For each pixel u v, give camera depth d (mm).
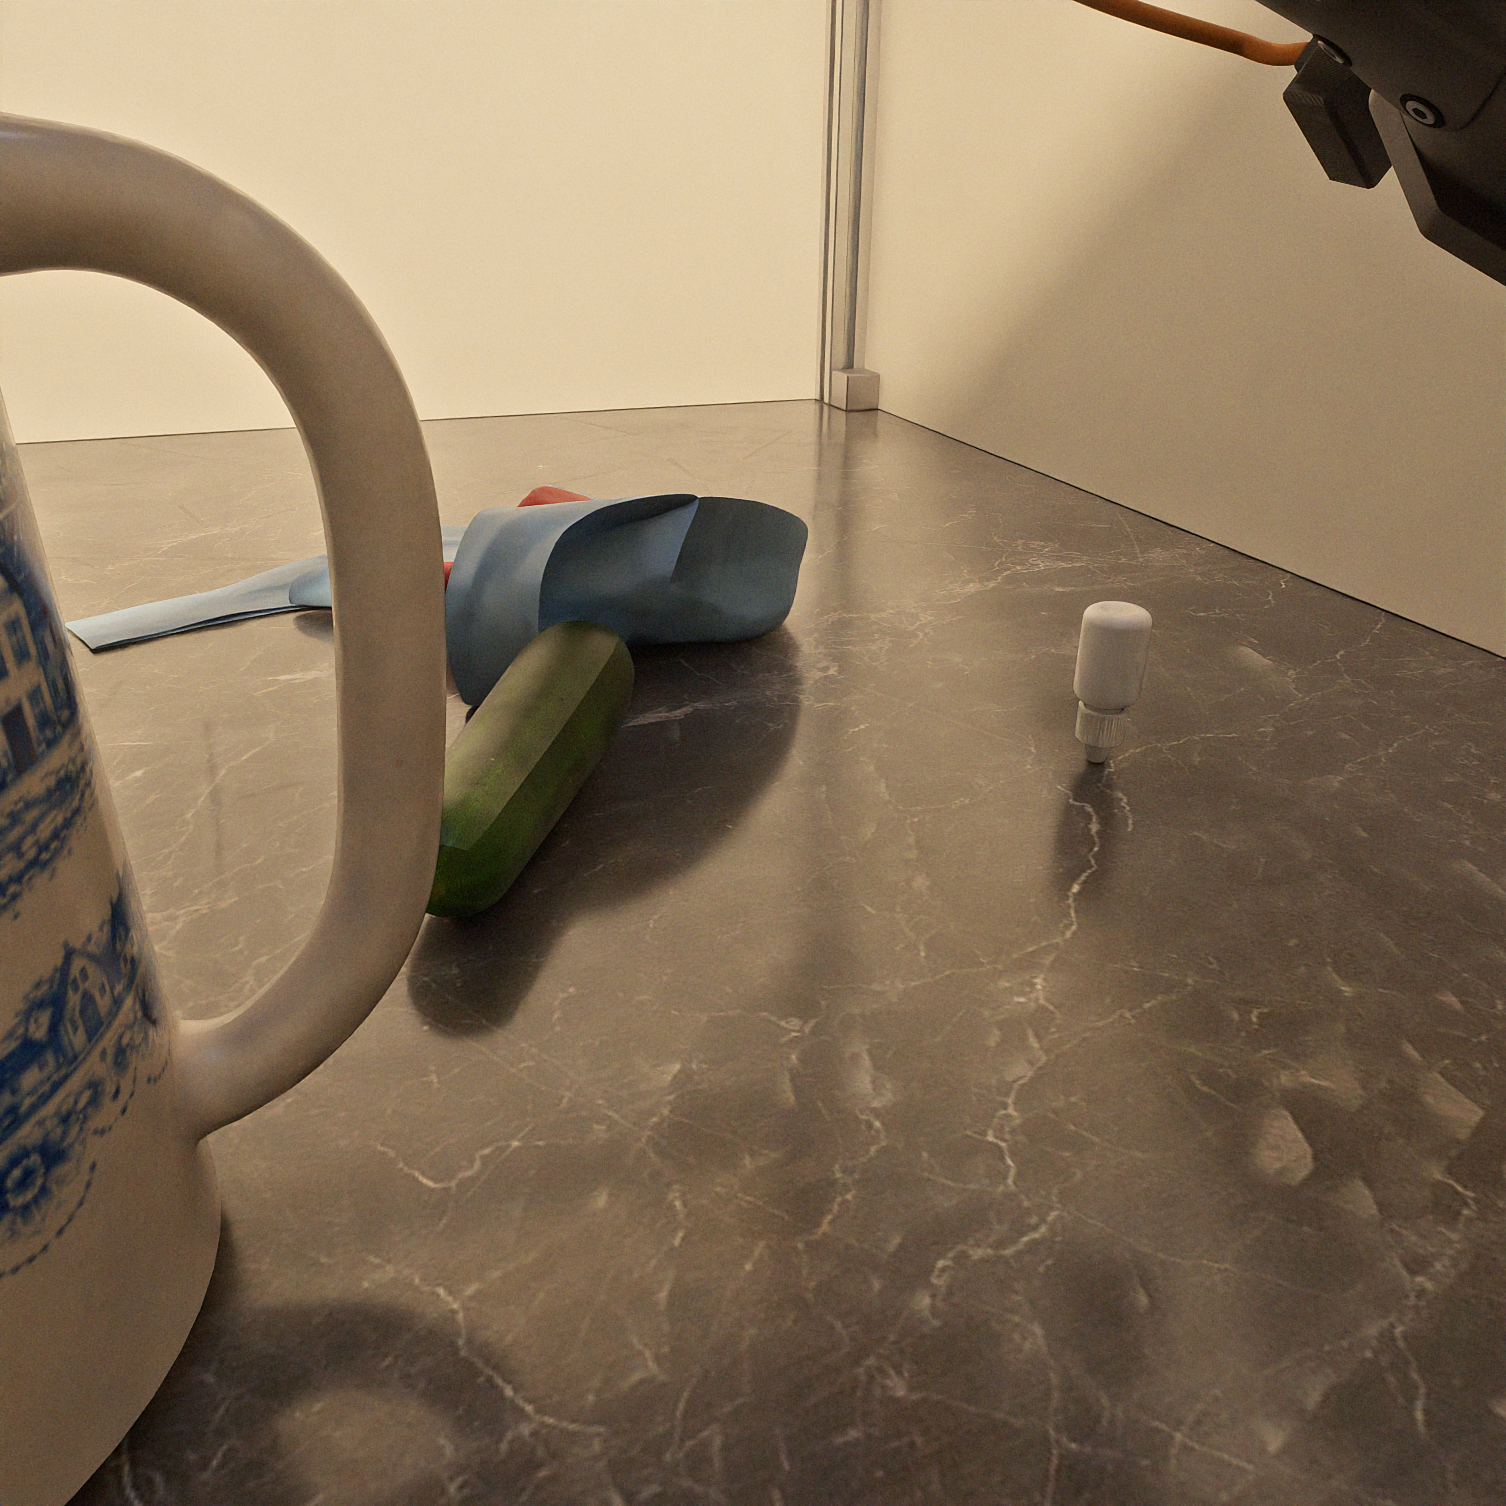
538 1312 228
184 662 538
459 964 330
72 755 180
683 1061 294
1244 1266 239
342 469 185
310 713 486
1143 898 363
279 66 937
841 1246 243
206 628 579
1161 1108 280
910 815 410
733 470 906
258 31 923
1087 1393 213
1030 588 643
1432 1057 297
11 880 162
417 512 193
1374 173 299
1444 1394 213
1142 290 759
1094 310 810
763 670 532
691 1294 232
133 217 159
